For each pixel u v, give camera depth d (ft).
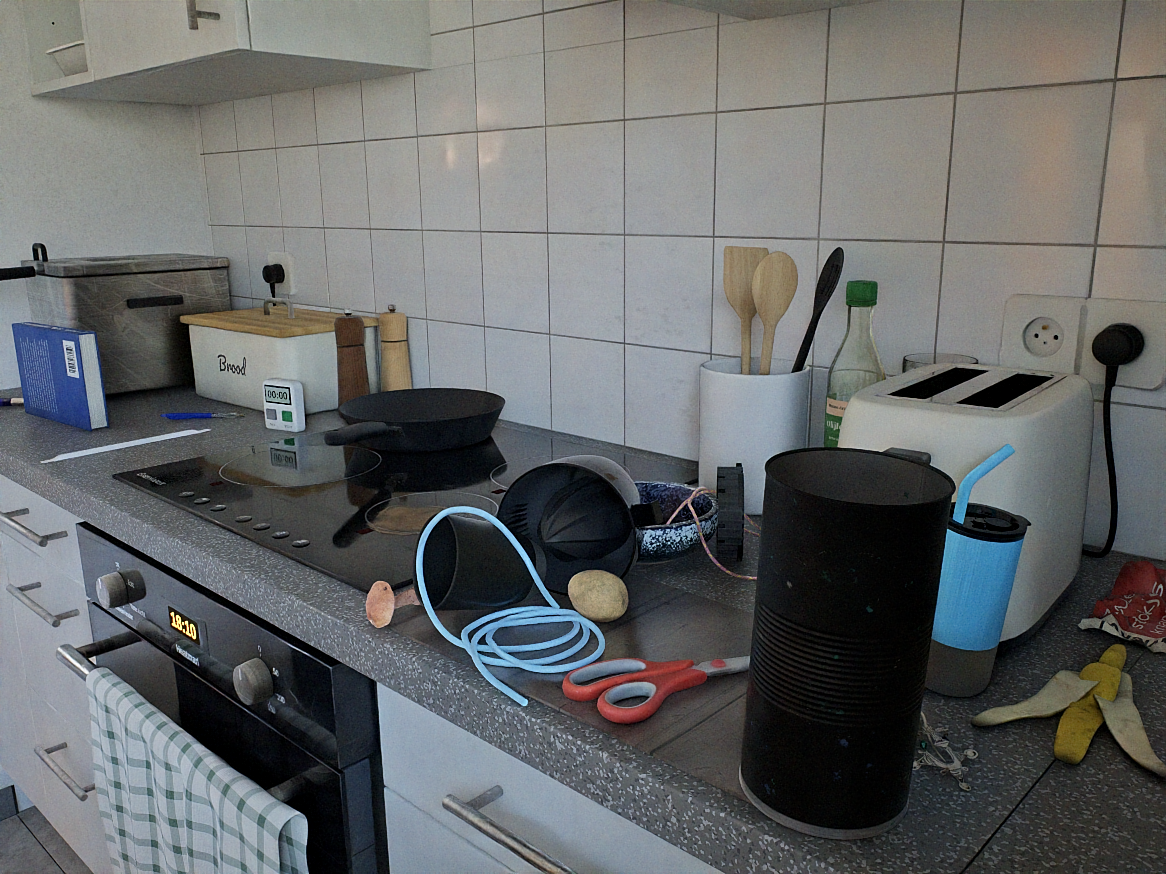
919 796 1.914
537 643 2.568
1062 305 3.124
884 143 3.469
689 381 4.277
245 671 3.054
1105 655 2.357
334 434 3.830
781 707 1.770
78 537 4.111
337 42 4.639
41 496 4.372
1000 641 2.448
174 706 3.720
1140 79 2.898
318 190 5.970
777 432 3.517
